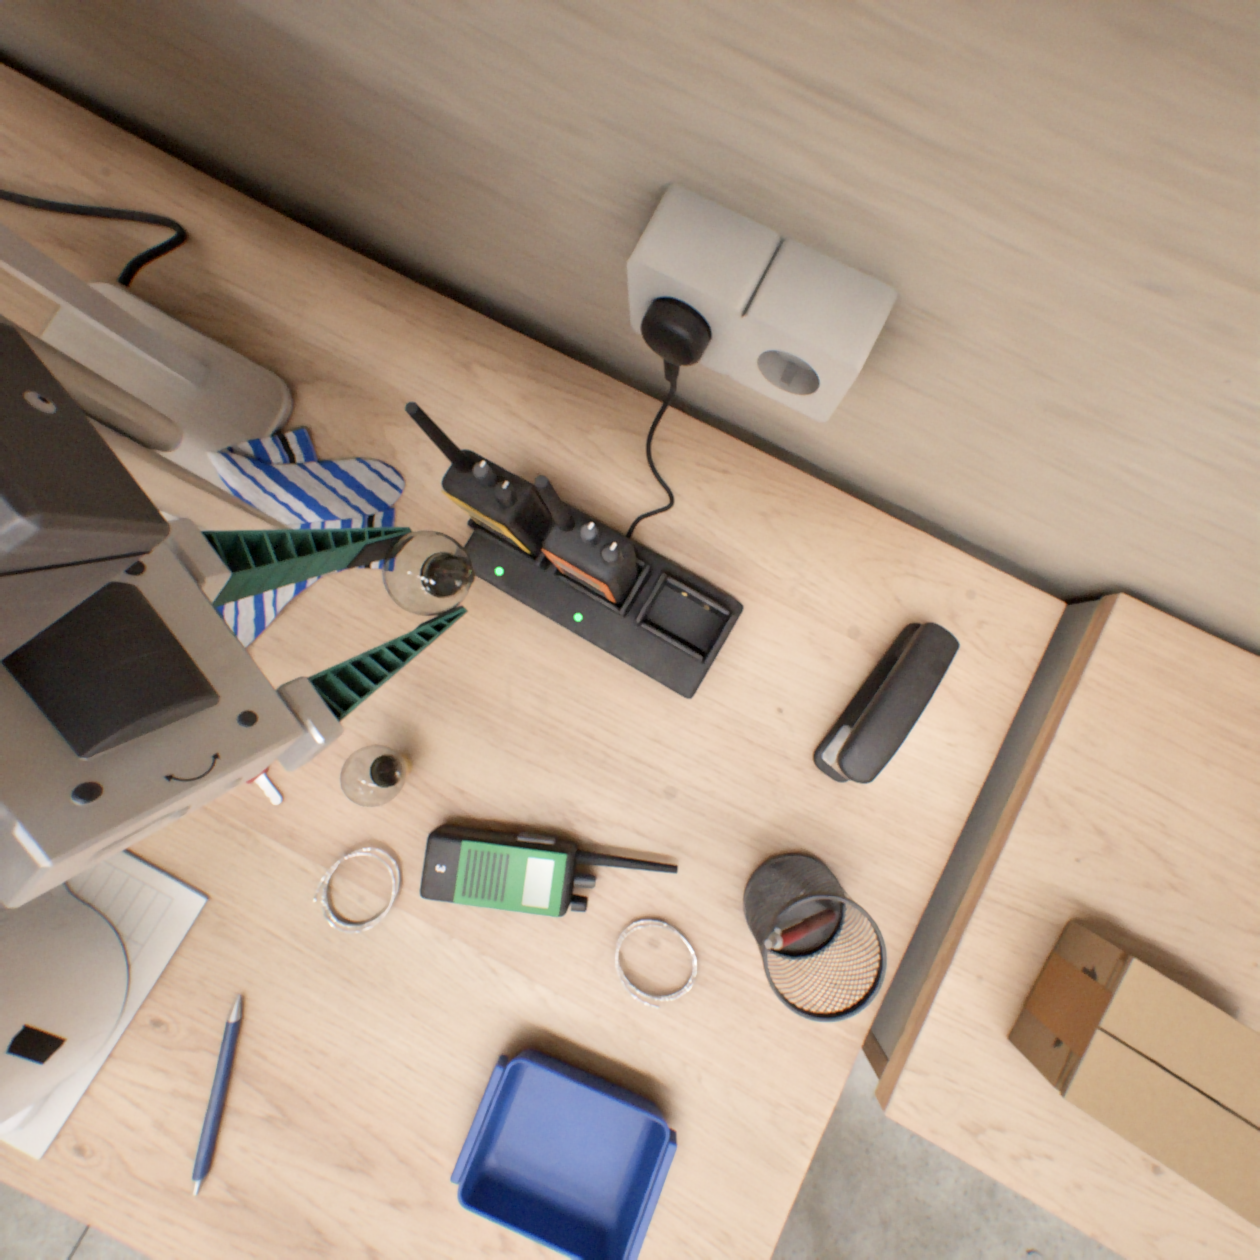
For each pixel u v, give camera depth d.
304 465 0.519
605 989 0.490
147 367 0.518
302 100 0.410
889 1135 1.178
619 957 0.492
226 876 0.497
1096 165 0.220
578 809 0.501
